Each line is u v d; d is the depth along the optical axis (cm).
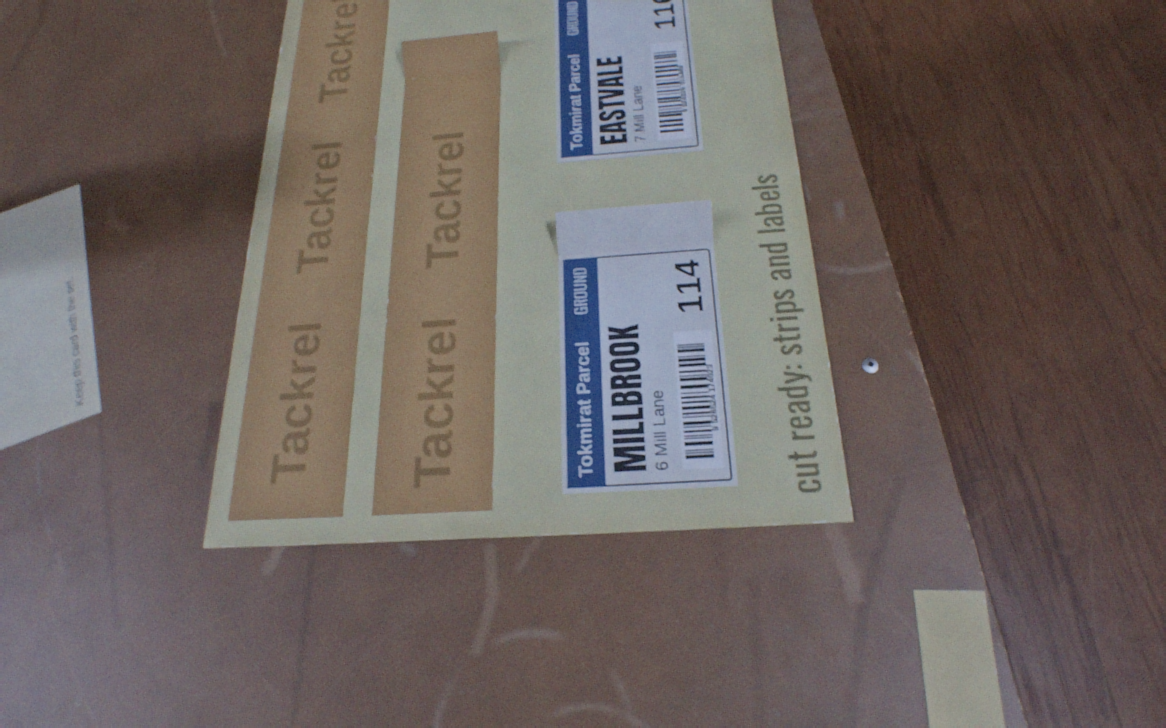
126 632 29.5
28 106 40.5
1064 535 106.7
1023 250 122.9
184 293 34.9
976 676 25.5
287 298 33.9
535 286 32.7
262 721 27.7
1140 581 103.4
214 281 35.0
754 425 29.4
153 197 37.2
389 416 31.2
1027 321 118.5
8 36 42.7
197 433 32.3
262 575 29.7
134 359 34.0
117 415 33.1
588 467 29.5
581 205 33.9
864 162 132.2
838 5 145.4
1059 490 109.0
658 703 26.4
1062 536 106.7
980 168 129.2
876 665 26.0
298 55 39.1
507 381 31.2
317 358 32.6
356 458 30.8
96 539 31.1
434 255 33.8
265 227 35.5
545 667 27.3
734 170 33.6
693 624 27.2
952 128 132.7
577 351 31.3
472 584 28.7
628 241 32.7
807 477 28.4
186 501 31.2
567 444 29.9
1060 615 103.1
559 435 30.2
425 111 36.8
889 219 127.7
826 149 33.7
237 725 27.8
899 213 127.9
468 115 36.4
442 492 29.8
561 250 33.0
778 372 30.0
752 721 25.9
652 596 27.8
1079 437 111.3
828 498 28.1
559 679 27.1
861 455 28.7
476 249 33.6
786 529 28.0
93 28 42.1
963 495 110.3
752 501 28.4
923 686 25.6
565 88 36.3
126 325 34.7
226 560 30.1
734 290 31.5
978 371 116.6
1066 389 114.0
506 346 31.8
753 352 30.5
